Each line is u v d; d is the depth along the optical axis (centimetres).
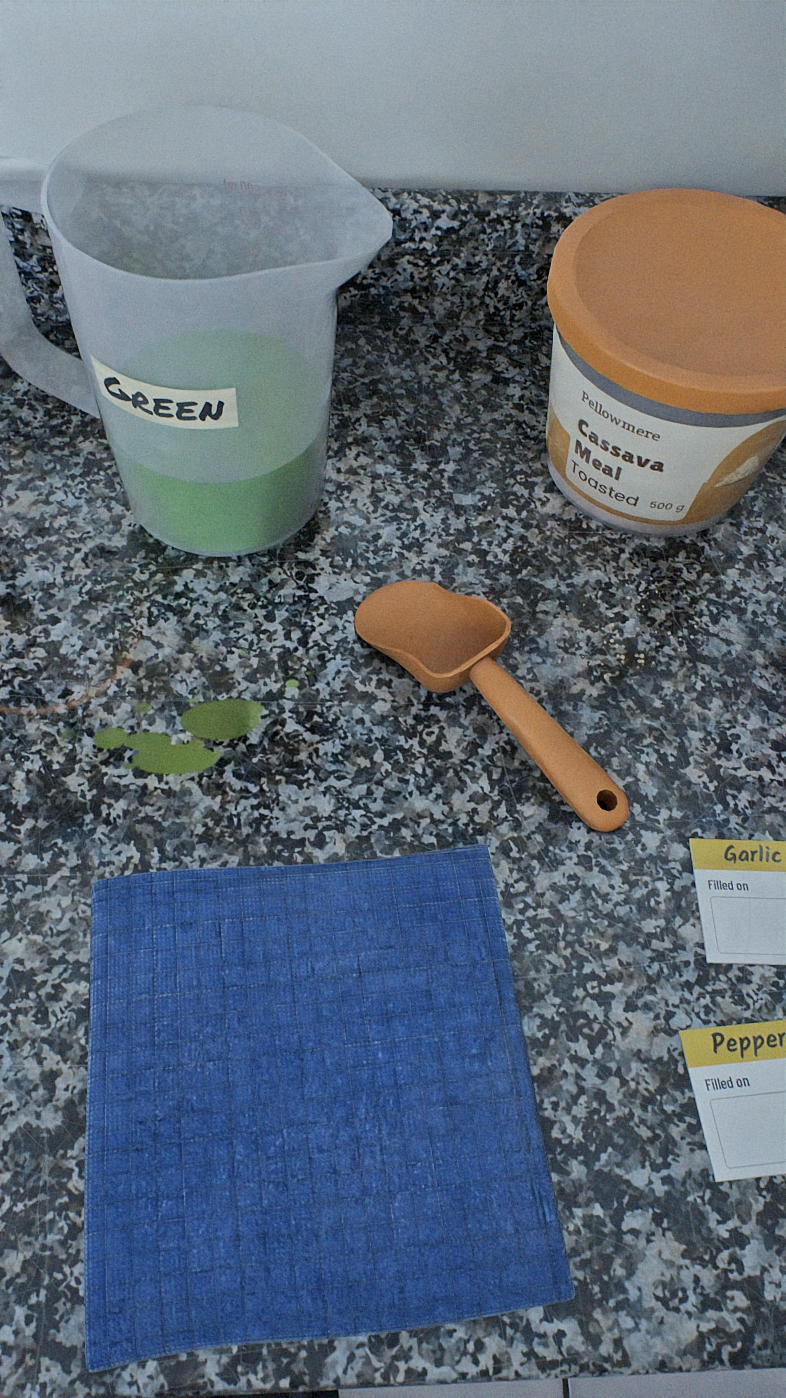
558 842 41.8
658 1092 37.0
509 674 45.8
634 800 42.9
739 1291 33.9
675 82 49.2
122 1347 31.7
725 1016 38.5
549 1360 32.7
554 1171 35.5
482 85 49.0
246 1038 36.4
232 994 37.1
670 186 53.7
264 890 39.2
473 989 37.7
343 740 43.7
